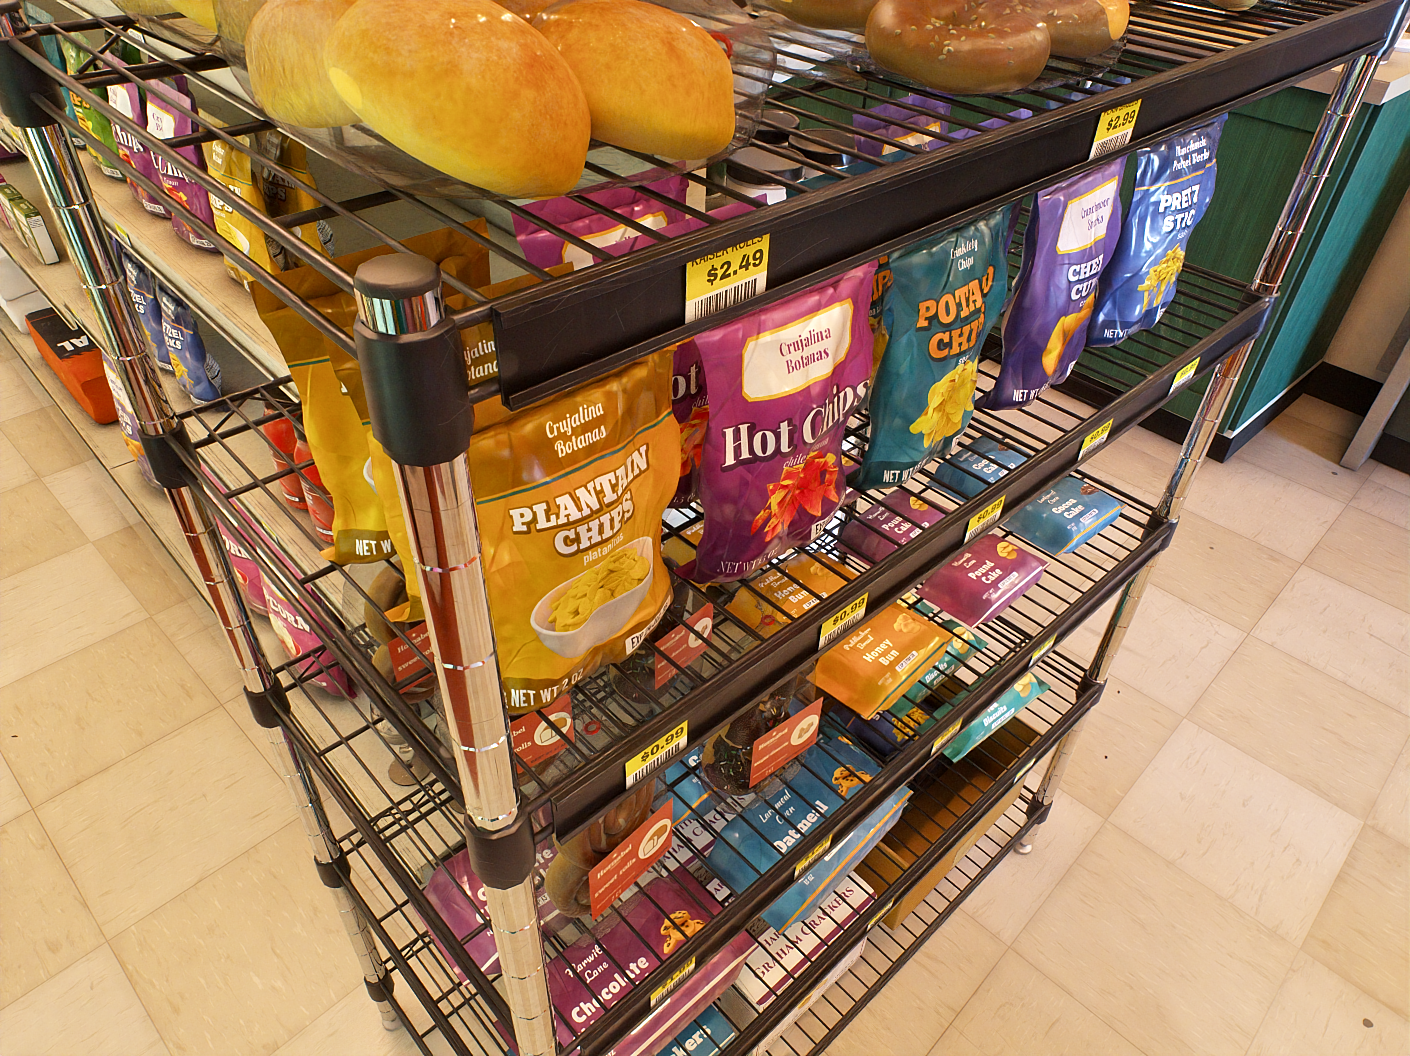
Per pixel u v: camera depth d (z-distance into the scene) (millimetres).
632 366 450
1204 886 1487
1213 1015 1335
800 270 391
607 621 499
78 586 1913
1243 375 2175
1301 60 660
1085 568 2054
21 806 1527
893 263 552
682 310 354
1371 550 2132
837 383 550
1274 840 1554
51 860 1458
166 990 1315
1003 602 934
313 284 490
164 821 1515
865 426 723
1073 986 1360
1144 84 515
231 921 1393
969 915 1437
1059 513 1029
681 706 503
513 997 550
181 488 707
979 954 1392
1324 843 1552
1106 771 1648
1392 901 1477
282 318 481
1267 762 1674
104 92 1262
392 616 546
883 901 1014
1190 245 2149
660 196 370
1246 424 2318
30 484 2158
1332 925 1444
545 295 302
